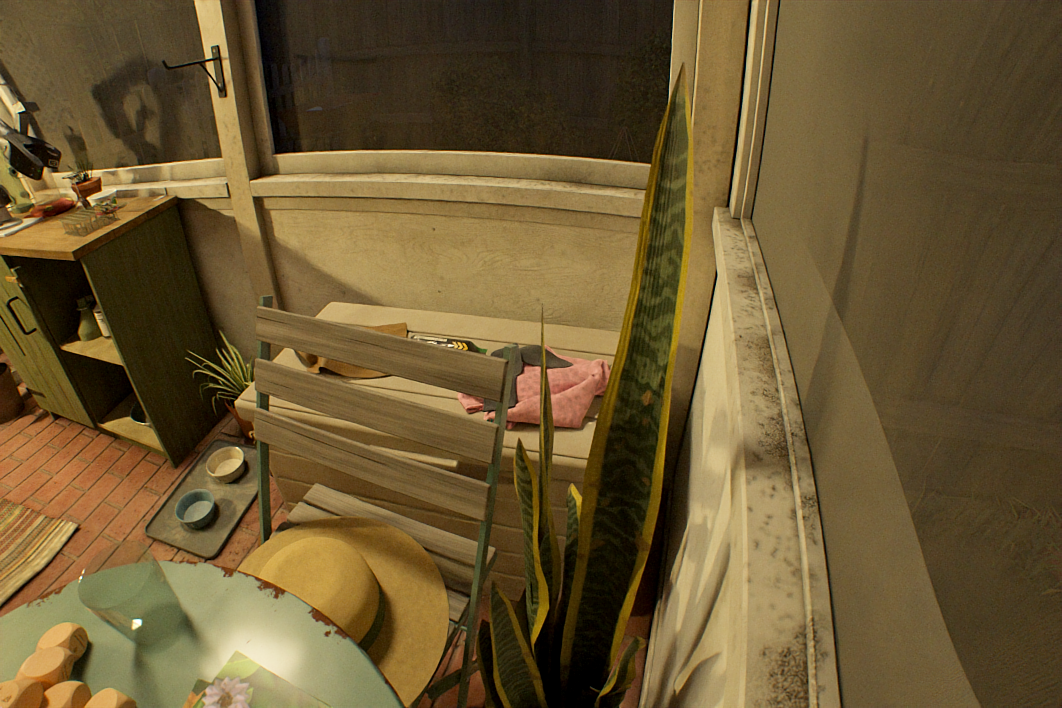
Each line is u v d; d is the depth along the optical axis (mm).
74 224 1244
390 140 1259
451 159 1208
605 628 665
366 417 725
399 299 1444
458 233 1284
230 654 431
